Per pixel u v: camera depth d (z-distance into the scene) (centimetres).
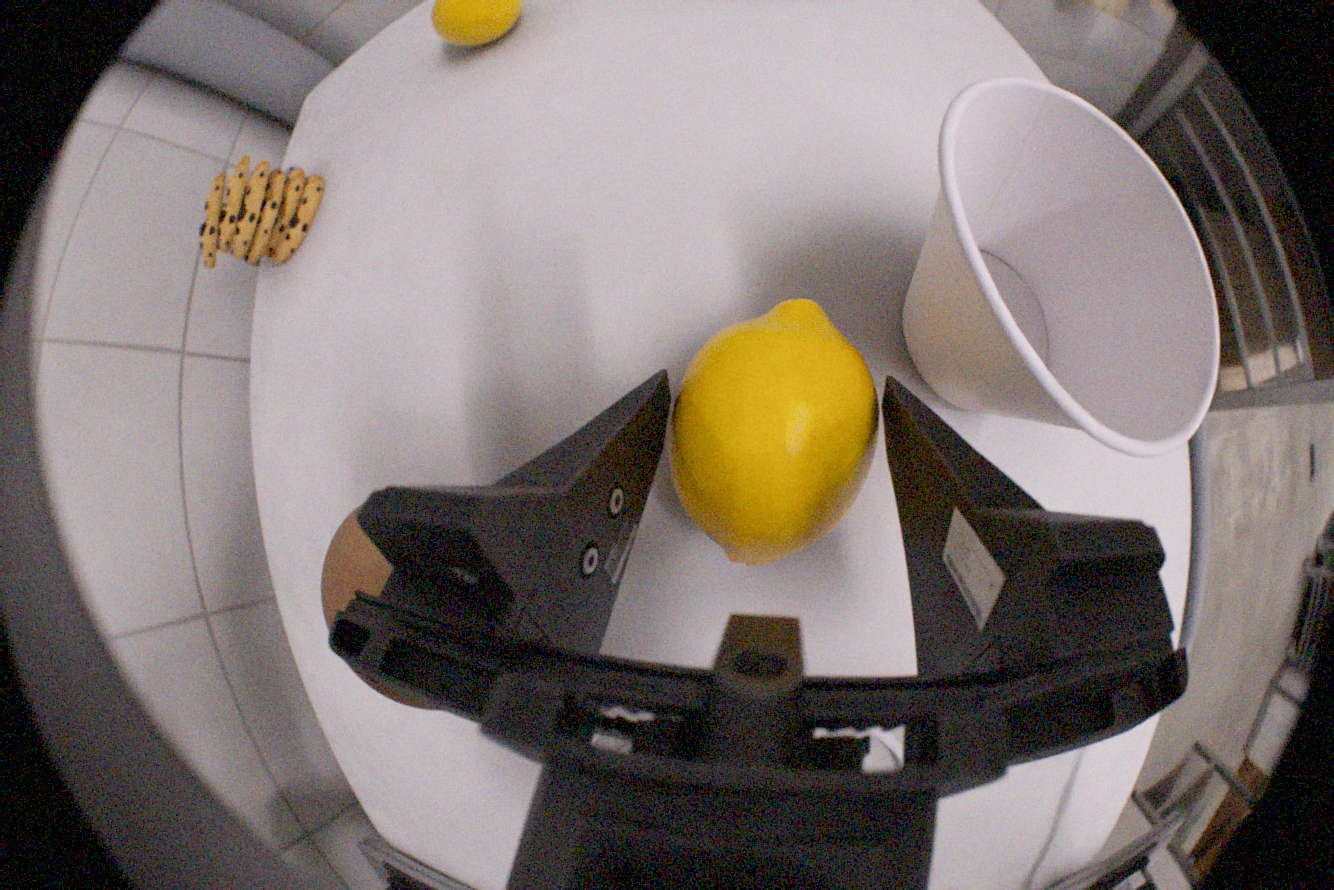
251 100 22.3
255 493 32.9
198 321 25.8
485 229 18.9
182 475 24.0
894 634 15.1
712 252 16.4
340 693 23.2
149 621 16.8
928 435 8.5
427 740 21.0
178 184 18.6
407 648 7.6
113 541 14.7
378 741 22.4
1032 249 10.9
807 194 15.3
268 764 23.8
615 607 17.7
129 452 17.7
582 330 17.7
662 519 17.1
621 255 17.2
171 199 18.3
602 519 9.7
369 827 31.4
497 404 18.7
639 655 17.5
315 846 23.2
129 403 17.7
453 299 19.3
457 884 21.8
